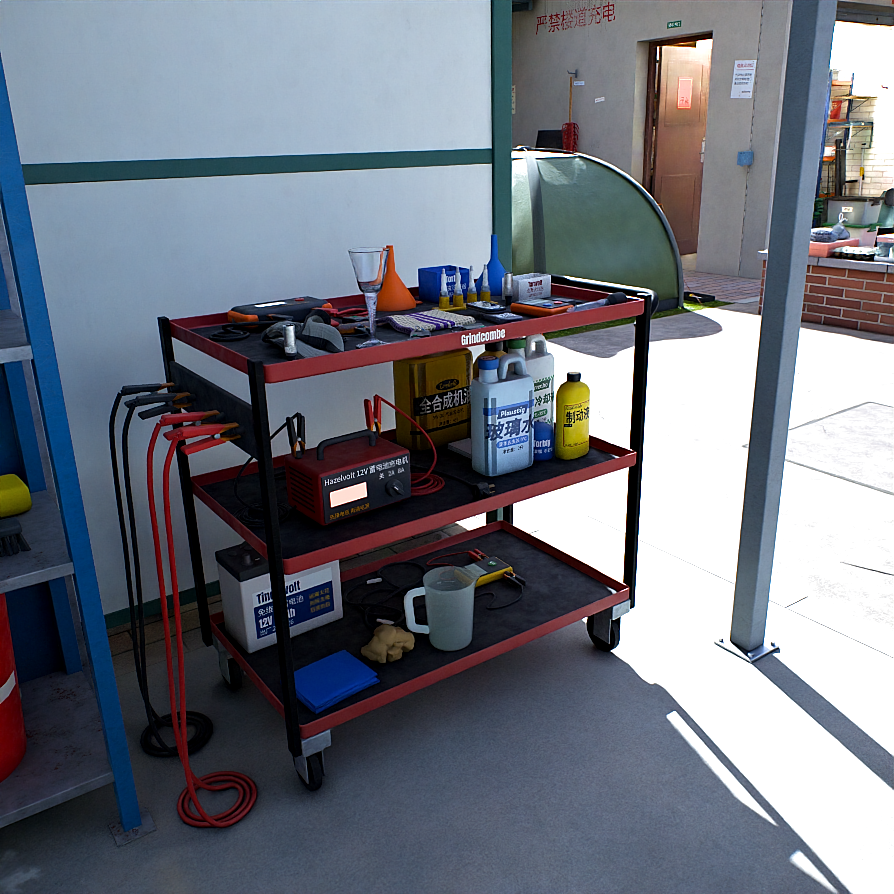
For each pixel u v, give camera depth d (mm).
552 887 1434
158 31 1746
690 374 4495
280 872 1479
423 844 1529
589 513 2862
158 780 1704
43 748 1592
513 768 1708
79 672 1822
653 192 8452
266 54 1882
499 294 2016
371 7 1991
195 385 1593
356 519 1653
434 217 2239
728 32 7125
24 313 1252
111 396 1884
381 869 1479
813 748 1740
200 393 1578
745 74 7076
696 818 1570
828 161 9990
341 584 2111
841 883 1426
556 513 2869
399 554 2210
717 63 7272
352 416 2255
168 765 1744
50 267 1747
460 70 2169
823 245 5434
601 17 8201
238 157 1905
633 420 1891
